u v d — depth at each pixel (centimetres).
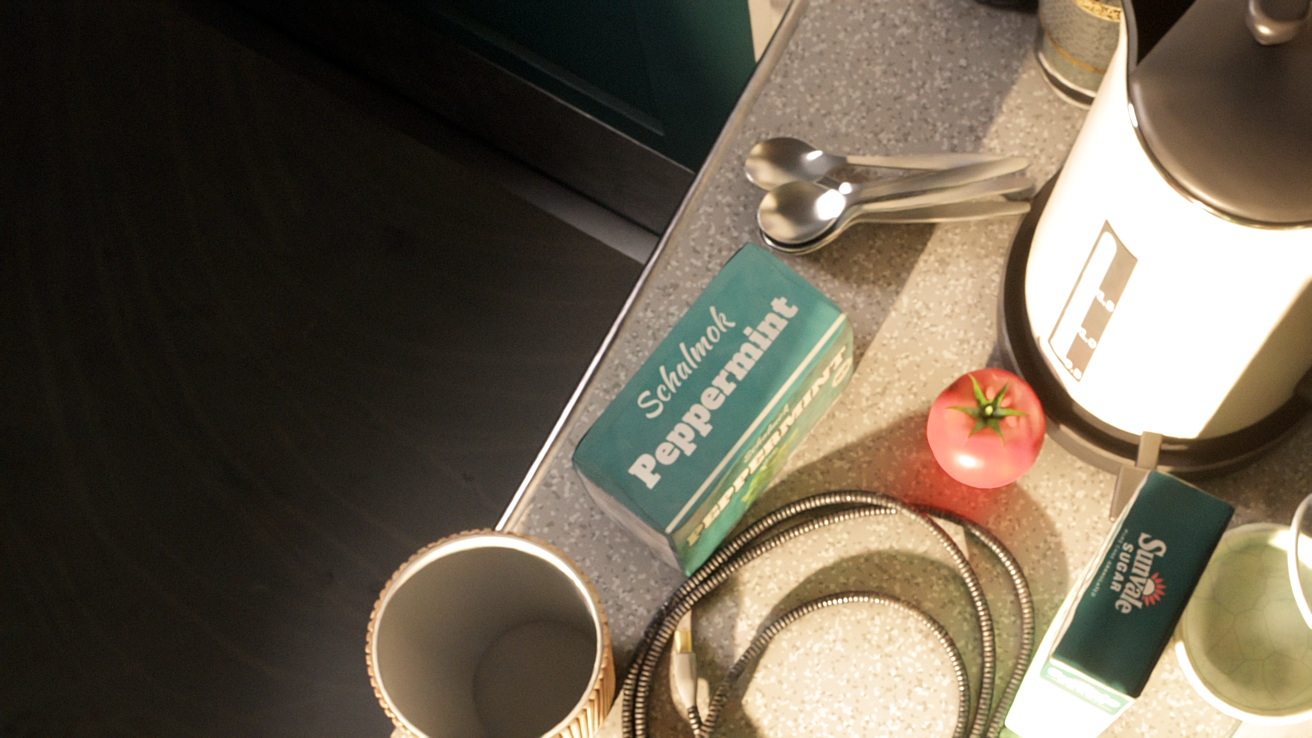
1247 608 76.7
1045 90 81.6
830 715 76.8
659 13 130.2
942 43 82.0
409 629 68.9
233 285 176.1
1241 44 57.8
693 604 77.1
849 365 76.6
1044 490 78.5
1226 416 73.1
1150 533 60.0
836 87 81.7
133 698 169.3
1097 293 67.3
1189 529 60.1
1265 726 76.5
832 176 81.0
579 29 142.9
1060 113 81.5
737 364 71.4
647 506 70.4
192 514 172.3
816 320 71.7
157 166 178.1
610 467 70.6
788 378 71.3
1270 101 57.5
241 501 172.5
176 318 175.5
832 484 78.6
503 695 76.6
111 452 173.3
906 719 76.8
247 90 179.4
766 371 71.3
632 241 176.5
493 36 152.4
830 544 78.1
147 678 169.6
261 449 173.4
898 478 78.6
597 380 90.3
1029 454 74.9
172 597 170.9
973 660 77.2
